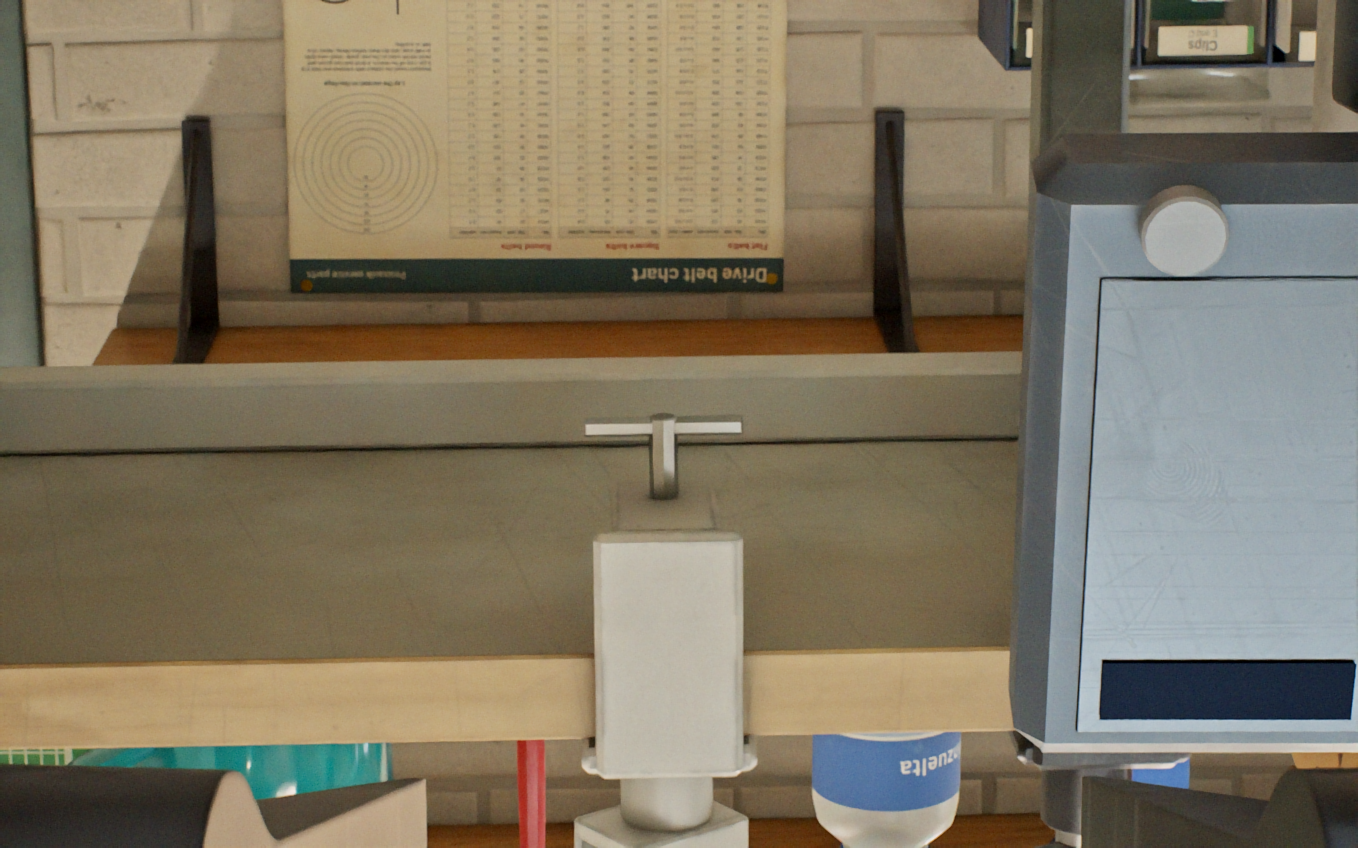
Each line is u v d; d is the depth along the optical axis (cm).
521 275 278.5
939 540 99.6
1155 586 43.4
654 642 88.2
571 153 275.9
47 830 21.5
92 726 89.3
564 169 276.2
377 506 103.5
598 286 279.0
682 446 110.0
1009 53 257.4
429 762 290.3
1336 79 42.5
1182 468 42.5
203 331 274.6
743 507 103.1
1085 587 43.4
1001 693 90.0
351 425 109.4
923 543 99.3
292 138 274.7
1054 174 41.2
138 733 89.4
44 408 108.9
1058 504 42.9
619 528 88.1
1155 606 43.5
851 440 110.4
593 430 90.2
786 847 285.5
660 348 269.7
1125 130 110.8
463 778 291.0
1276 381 41.9
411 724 89.6
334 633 91.5
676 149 276.1
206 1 271.9
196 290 277.2
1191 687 44.0
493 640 90.8
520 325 278.0
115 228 276.6
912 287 280.6
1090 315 41.6
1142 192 41.0
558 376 109.4
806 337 273.1
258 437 109.4
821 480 106.0
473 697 89.5
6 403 108.8
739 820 92.9
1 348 277.6
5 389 108.7
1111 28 109.7
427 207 276.7
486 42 273.2
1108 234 41.1
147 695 89.1
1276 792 22.4
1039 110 110.9
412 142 275.2
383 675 89.2
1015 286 280.9
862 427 110.1
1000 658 89.7
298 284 278.1
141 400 109.0
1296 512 42.8
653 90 274.7
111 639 91.2
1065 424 42.3
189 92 273.7
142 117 274.2
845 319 279.2
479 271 278.3
